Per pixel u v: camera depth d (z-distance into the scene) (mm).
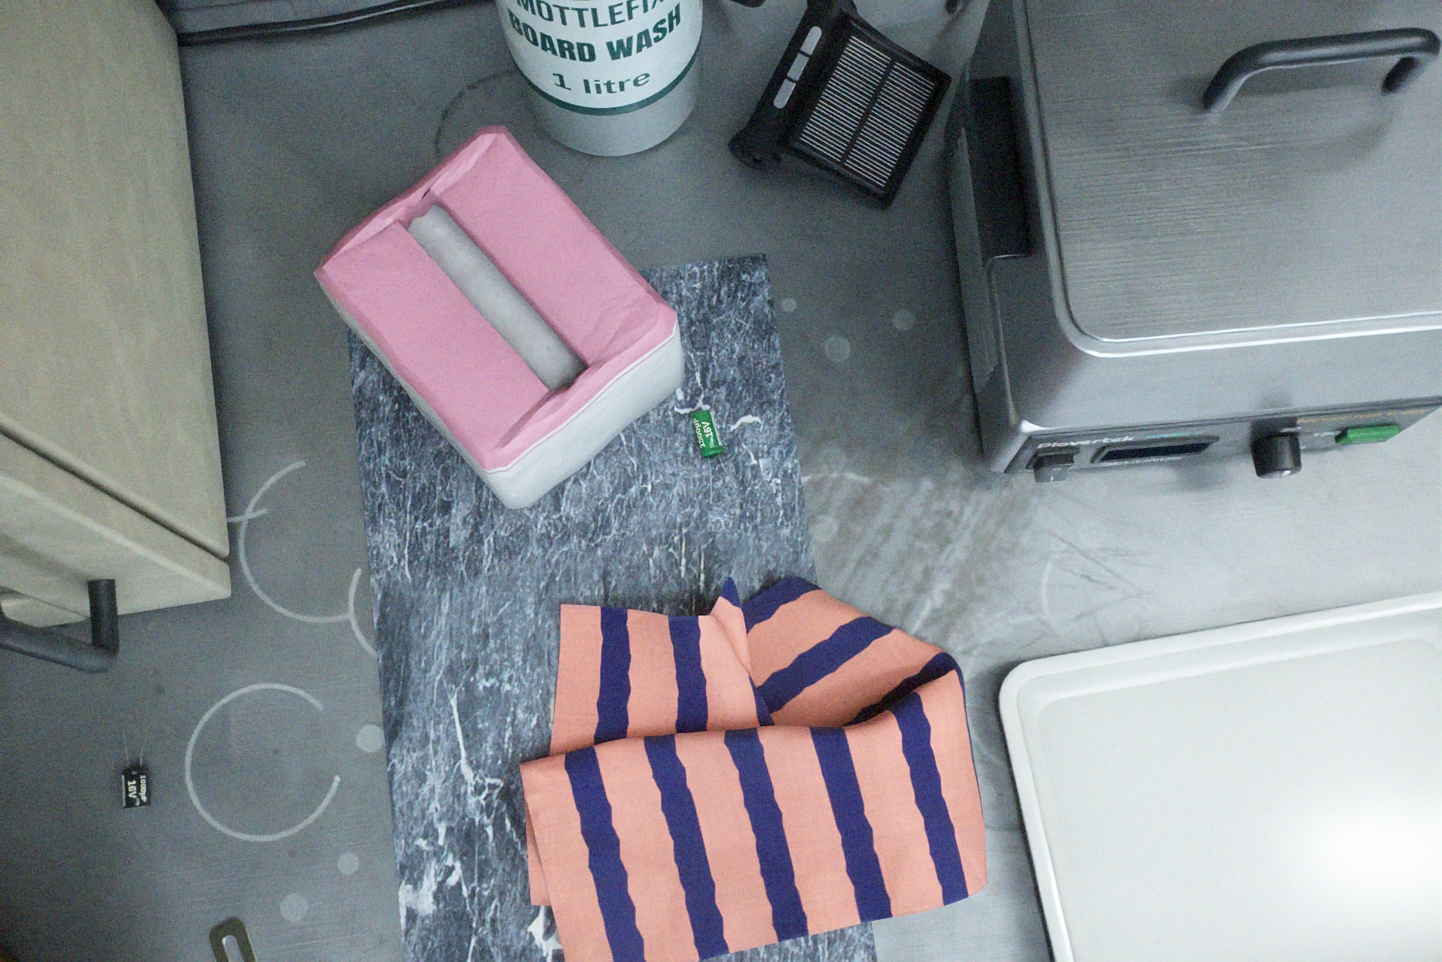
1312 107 531
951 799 644
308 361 711
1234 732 668
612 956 649
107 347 566
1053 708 671
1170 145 529
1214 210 523
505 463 615
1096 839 659
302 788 670
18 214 505
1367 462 696
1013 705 655
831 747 634
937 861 633
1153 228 522
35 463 485
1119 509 693
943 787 643
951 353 709
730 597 662
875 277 718
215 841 665
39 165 531
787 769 640
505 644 681
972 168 576
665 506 694
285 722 676
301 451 702
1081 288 518
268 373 710
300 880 661
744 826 648
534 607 685
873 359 709
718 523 692
